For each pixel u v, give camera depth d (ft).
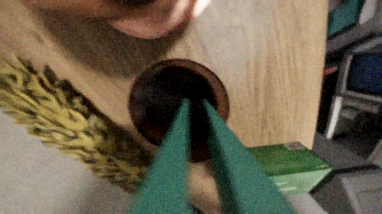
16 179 0.297
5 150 0.300
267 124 0.394
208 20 0.237
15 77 0.221
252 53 0.274
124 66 0.295
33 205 0.305
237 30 0.249
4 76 0.201
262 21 0.237
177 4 0.208
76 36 0.255
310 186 0.377
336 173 1.647
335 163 1.808
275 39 0.255
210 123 0.178
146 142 0.449
